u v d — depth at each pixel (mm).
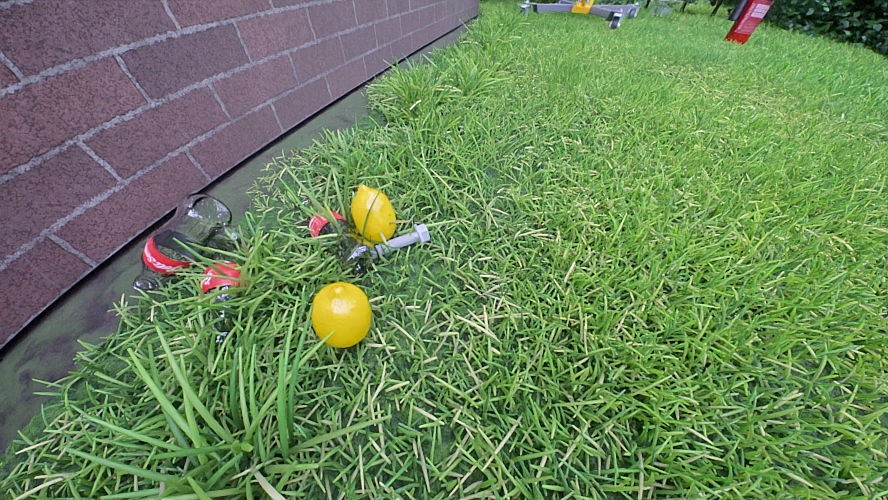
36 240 282
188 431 184
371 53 858
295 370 186
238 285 278
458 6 1558
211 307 219
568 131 555
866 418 197
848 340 231
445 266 330
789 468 185
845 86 862
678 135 525
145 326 261
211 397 228
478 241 337
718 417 203
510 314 260
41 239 286
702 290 267
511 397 224
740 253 328
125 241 375
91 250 338
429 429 203
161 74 364
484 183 430
